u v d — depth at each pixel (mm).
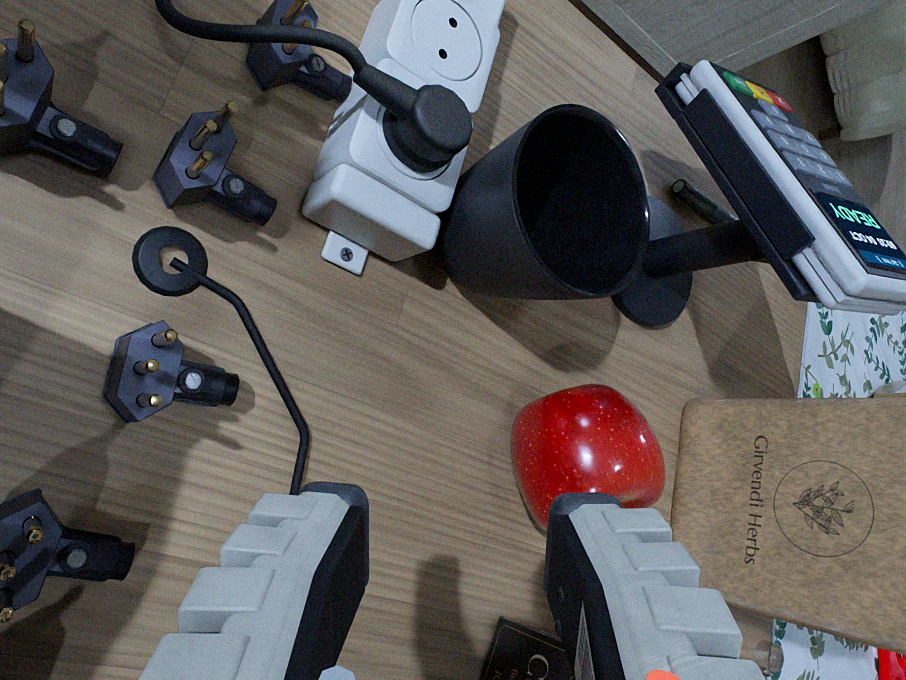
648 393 432
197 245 271
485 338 358
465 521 339
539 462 315
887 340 649
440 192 299
